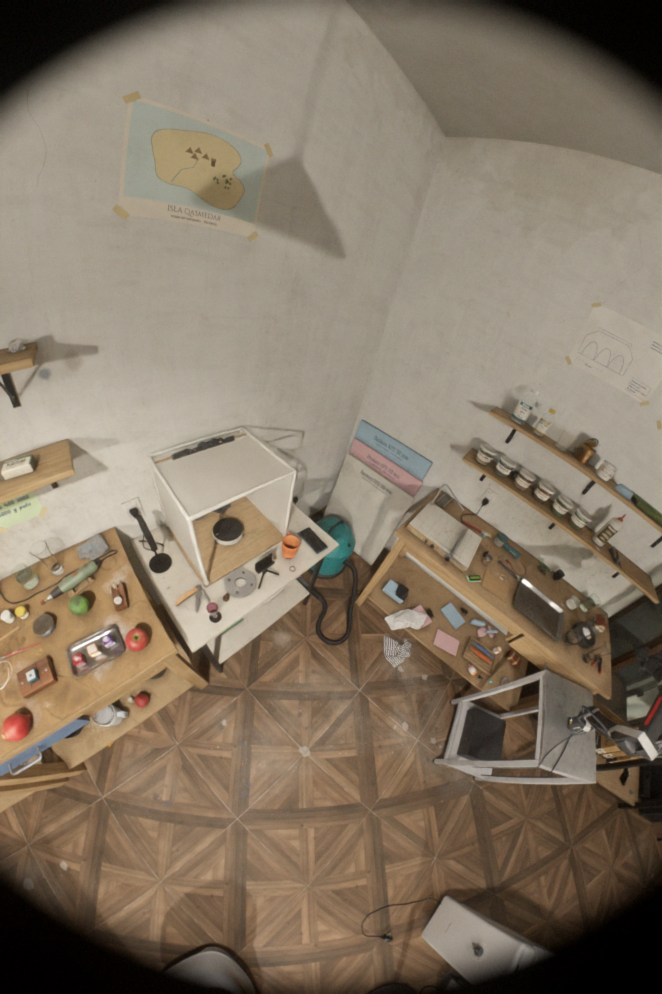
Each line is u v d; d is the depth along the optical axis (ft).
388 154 2.224
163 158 1.123
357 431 6.212
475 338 3.841
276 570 3.570
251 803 2.621
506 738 3.911
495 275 3.178
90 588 2.261
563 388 3.233
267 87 1.047
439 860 2.149
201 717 3.459
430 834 2.508
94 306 1.559
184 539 2.954
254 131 1.333
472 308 3.651
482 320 3.637
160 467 2.684
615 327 2.391
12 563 1.942
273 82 1.028
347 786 3.084
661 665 1.627
